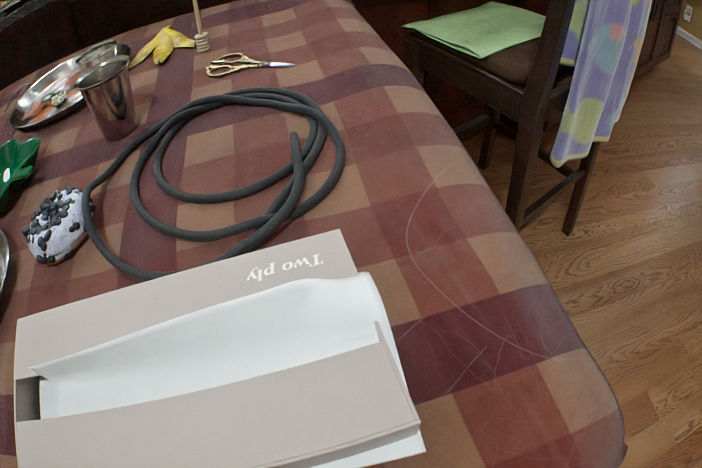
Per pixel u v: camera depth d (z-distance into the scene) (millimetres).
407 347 280
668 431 881
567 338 272
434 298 298
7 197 363
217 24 645
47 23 811
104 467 167
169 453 177
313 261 251
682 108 1961
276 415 193
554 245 1308
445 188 357
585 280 1220
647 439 880
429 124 418
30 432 171
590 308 1156
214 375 225
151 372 221
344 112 441
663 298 1161
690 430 867
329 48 535
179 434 184
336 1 647
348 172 385
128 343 205
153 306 231
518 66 783
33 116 511
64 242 316
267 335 228
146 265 326
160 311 229
